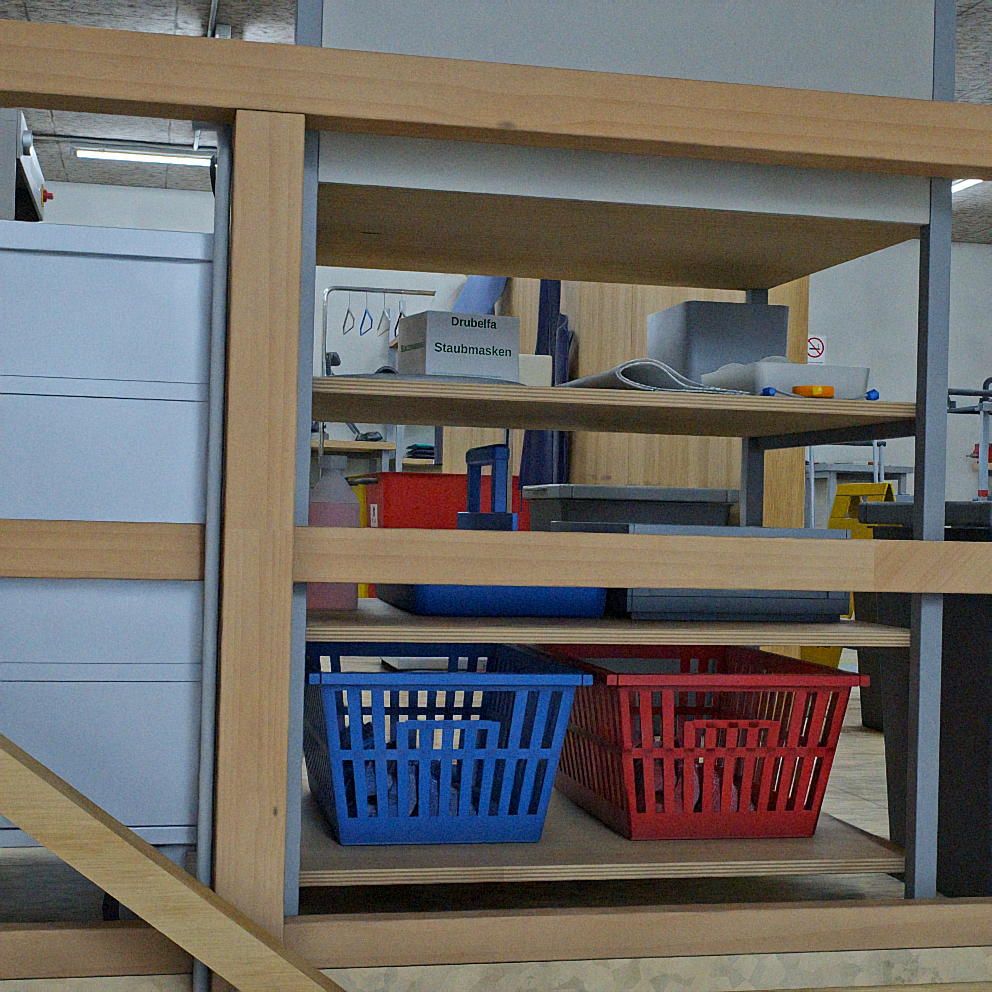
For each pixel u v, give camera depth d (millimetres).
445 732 1908
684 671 2422
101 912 1922
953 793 2087
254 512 1624
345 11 1759
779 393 1998
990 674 1988
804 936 1823
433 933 1732
